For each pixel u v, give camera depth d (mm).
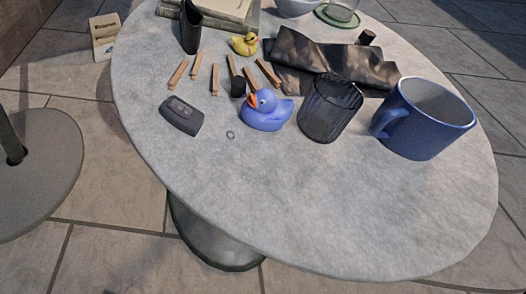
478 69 1609
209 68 547
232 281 817
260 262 843
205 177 379
